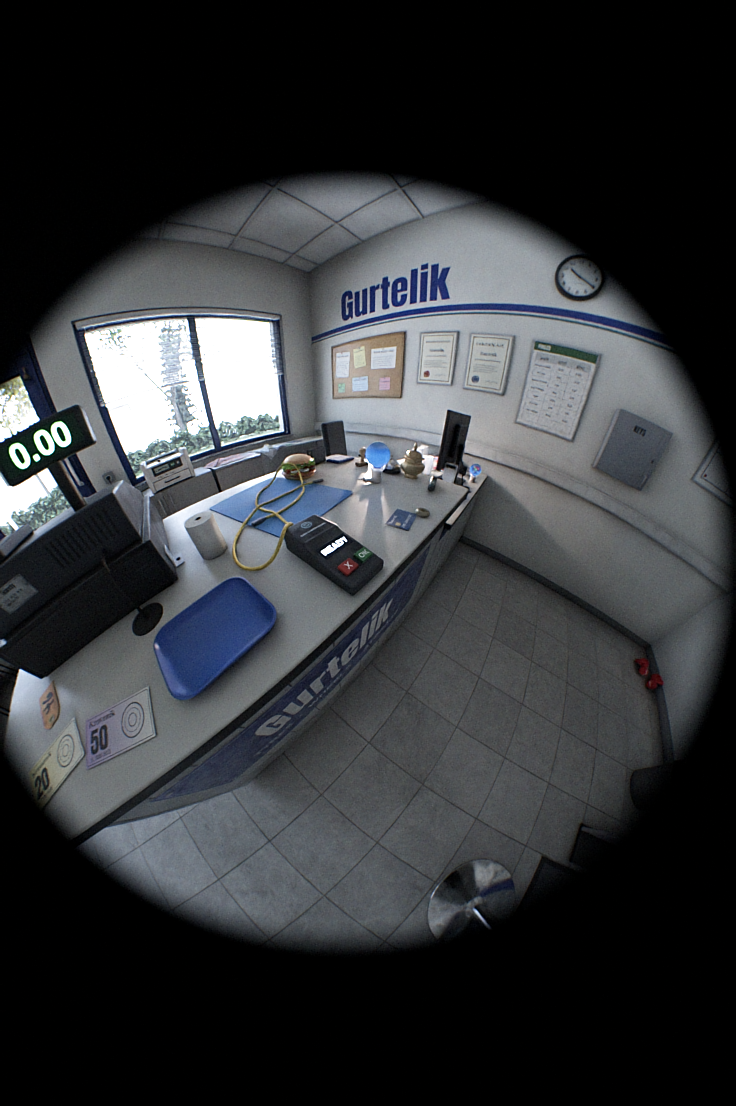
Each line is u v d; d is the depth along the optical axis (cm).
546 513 116.6
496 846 29.8
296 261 79.4
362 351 137.9
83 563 16.9
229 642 22.2
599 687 68.4
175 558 34.8
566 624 109.3
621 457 54.8
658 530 50.2
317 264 86.4
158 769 10.4
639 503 58.1
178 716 15.0
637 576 71.7
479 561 167.4
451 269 53.4
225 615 25.2
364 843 40.7
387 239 51.7
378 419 176.8
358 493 55.3
